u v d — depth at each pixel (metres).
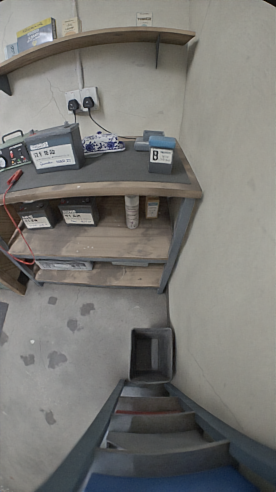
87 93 0.503
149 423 0.279
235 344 0.260
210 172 0.408
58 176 0.491
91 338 0.977
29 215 0.773
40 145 0.421
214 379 0.304
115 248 0.788
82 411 0.690
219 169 0.351
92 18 0.186
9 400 0.651
